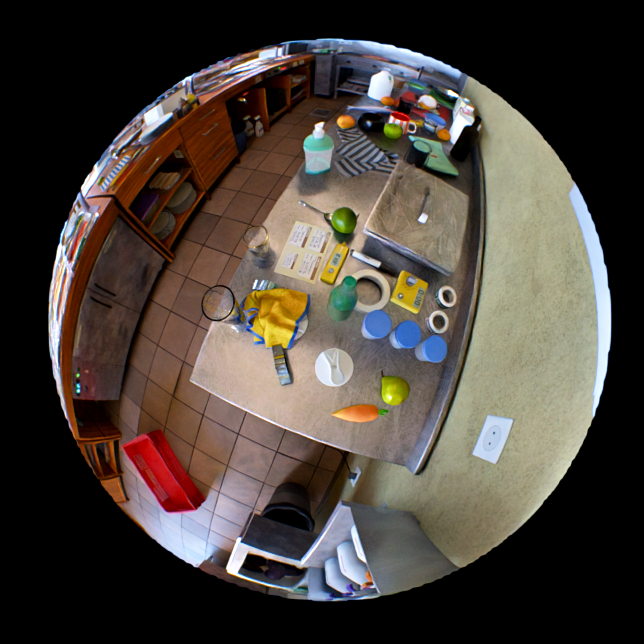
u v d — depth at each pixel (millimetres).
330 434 586
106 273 887
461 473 372
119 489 889
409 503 477
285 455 1339
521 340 373
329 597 162
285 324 591
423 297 642
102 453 999
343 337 636
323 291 656
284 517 1115
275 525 660
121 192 723
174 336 1436
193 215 1585
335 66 1438
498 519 177
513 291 446
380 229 606
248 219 1621
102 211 637
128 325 1233
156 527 993
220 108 1015
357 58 1170
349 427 592
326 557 377
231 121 1629
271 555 456
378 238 626
